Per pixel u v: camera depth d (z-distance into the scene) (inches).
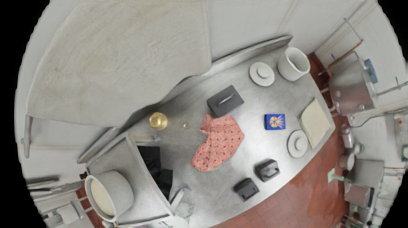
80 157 14.40
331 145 48.96
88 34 2.67
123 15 3.35
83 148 14.39
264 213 43.82
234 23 11.85
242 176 17.61
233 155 18.20
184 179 17.51
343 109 33.58
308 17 14.62
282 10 11.47
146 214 10.25
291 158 17.96
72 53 2.56
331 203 41.34
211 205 16.72
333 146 48.80
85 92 5.34
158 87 11.39
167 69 10.26
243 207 16.59
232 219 43.63
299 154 17.52
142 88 9.64
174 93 18.35
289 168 17.66
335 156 47.63
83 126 10.66
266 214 43.65
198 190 17.20
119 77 6.78
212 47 14.84
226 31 12.81
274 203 44.70
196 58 10.74
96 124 9.07
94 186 7.39
